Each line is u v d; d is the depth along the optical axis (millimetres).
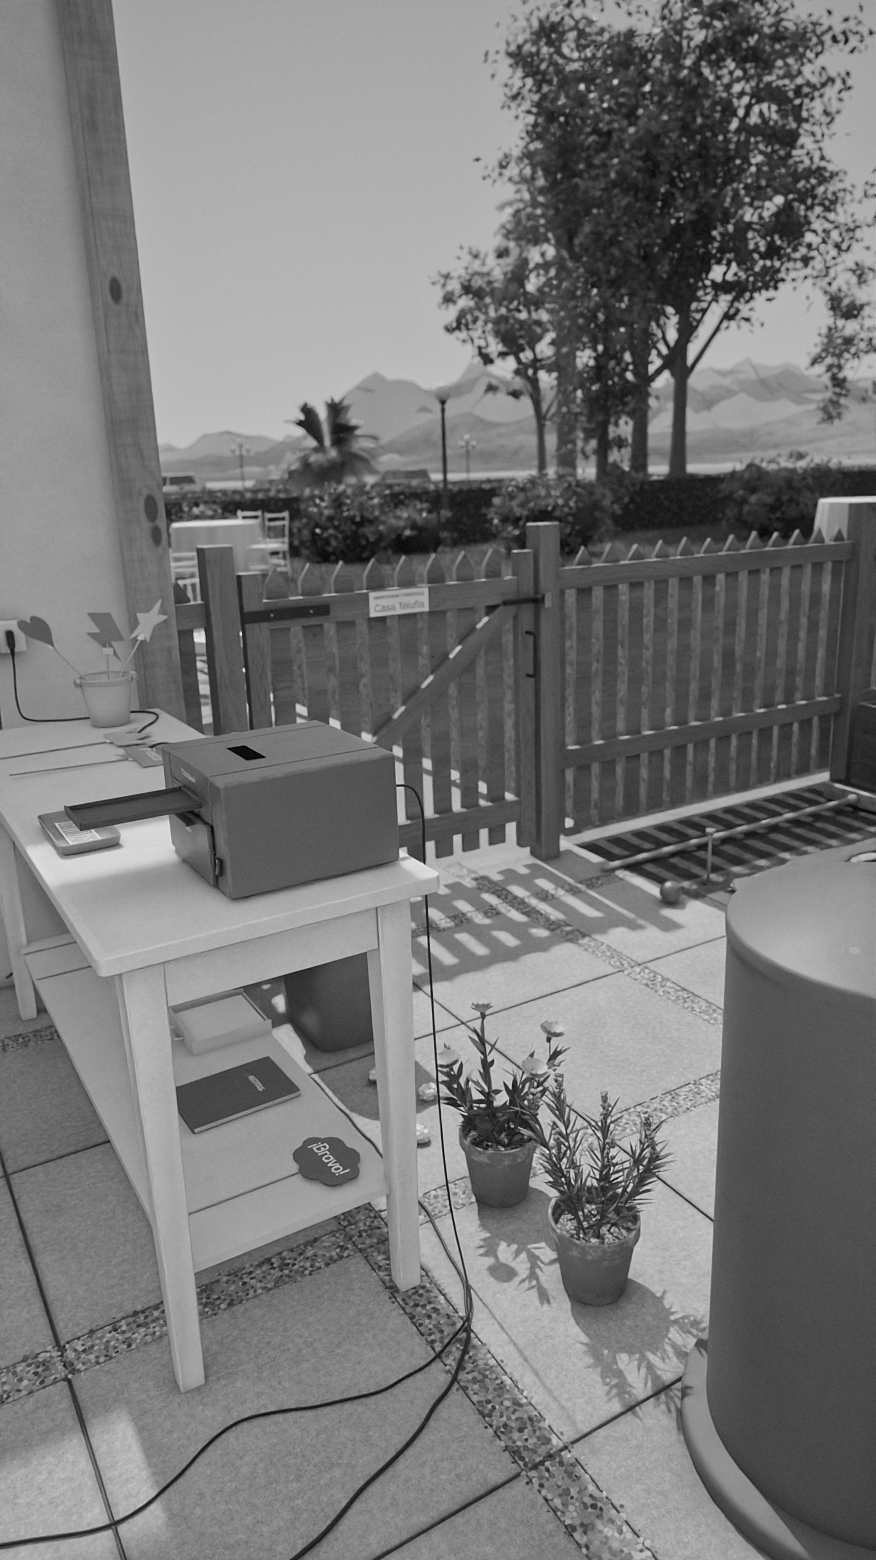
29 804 1953
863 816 3970
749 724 4061
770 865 3514
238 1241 1584
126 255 2491
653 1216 1896
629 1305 1697
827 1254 1179
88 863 1635
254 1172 1741
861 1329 1181
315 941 1500
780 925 1205
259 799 1438
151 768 2169
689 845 3667
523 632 3389
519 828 3579
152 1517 1378
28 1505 1401
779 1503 1311
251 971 1459
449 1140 2134
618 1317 1674
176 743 1636
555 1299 1715
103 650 2420
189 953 1360
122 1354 1638
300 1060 2446
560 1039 2495
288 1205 1659
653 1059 2396
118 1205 1978
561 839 3870
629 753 3779
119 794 1995
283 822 1465
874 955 1116
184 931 1374
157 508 2659
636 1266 1779
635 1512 1360
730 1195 1306
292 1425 1504
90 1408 1544
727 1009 1283
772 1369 1274
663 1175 2004
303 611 2983
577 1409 1513
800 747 4286
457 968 2872
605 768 3777
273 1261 1821
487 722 3443
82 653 2772
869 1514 1243
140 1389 1574
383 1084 1644
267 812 1449
